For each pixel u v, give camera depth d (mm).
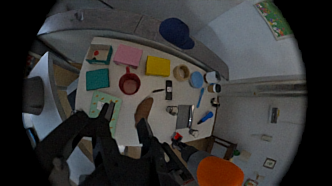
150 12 879
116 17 243
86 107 264
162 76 399
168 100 419
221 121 1561
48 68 123
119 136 330
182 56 481
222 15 616
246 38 417
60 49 253
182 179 60
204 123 569
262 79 367
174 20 276
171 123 446
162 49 438
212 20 807
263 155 472
